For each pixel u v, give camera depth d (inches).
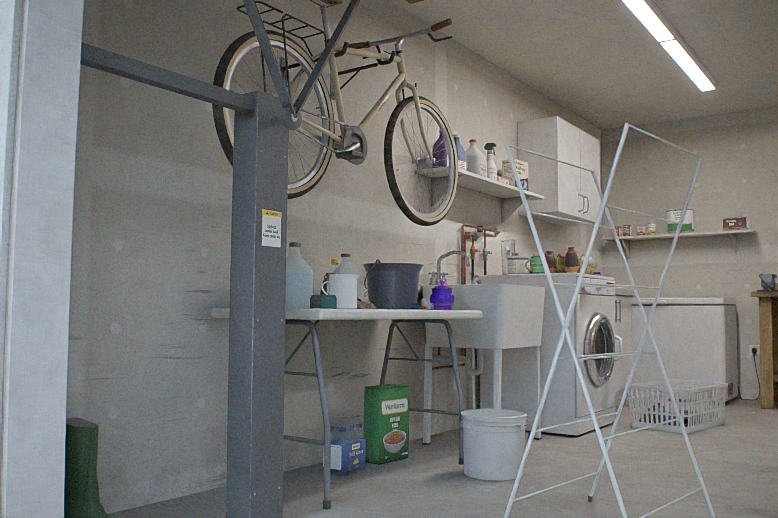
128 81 106.29
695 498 111.39
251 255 92.01
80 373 98.36
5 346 65.03
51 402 67.67
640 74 211.09
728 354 226.99
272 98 95.36
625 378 220.08
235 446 91.52
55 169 68.89
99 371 100.76
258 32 89.39
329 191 143.27
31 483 65.68
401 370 161.30
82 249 99.35
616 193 271.48
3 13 67.77
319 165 120.50
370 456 137.80
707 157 253.38
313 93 140.37
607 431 176.13
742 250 244.89
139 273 106.80
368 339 151.86
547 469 133.07
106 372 101.66
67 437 89.85
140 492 105.33
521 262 181.39
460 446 137.65
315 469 132.09
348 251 147.49
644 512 103.73
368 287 142.87
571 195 214.30
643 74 211.04
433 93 176.77
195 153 116.21
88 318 99.70
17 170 65.87
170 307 111.15
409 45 168.82
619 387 215.17
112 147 103.76
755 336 240.78
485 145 187.97
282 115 92.41
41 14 68.09
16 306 65.29
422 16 171.34
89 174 100.61
